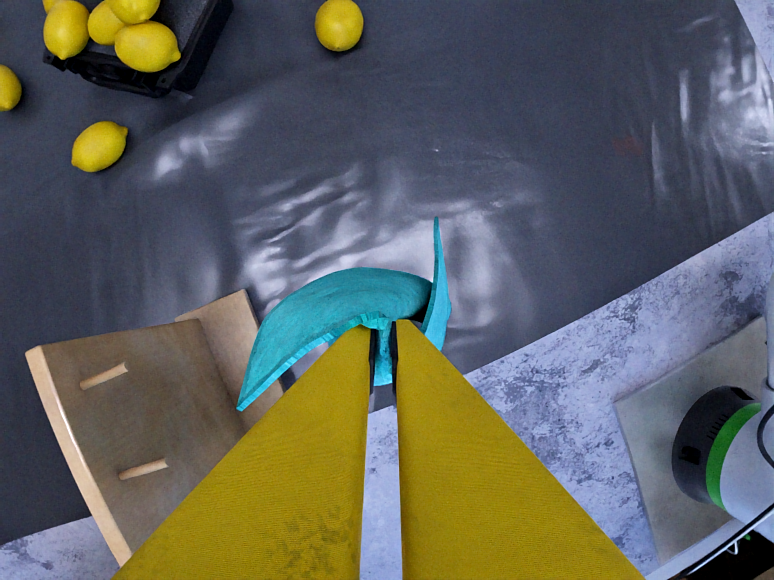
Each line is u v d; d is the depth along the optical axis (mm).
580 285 555
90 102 538
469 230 551
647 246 556
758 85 557
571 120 551
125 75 500
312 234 547
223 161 541
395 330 147
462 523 69
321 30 497
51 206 537
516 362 555
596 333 557
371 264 549
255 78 540
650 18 551
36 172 537
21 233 537
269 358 175
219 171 541
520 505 72
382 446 554
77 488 545
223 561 59
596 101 552
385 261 549
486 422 97
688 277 559
